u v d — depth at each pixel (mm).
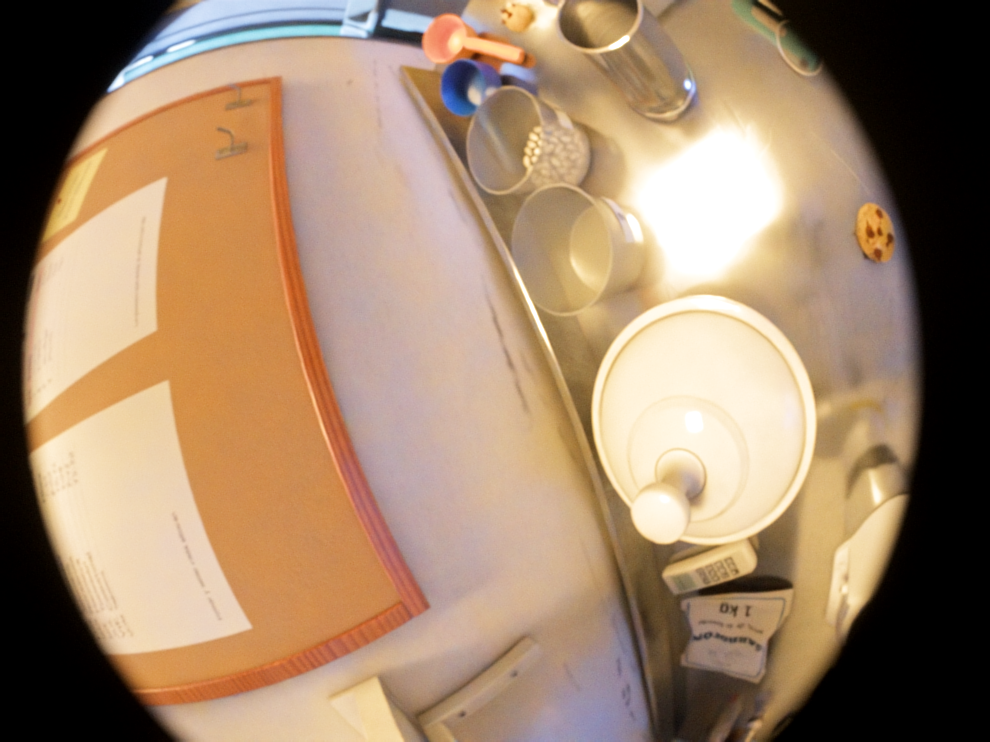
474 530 274
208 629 111
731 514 151
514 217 383
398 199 335
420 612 208
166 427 144
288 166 266
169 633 83
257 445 188
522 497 312
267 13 433
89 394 92
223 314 193
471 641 234
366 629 181
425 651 210
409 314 302
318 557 188
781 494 126
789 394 118
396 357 283
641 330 232
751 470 134
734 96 121
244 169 222
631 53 116
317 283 259
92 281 98
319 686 149
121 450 109
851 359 101
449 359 312
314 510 198
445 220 363
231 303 199
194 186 185
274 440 197
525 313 388
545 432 352
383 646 195
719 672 231
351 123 330
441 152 402
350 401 250
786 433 118
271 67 275
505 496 302
